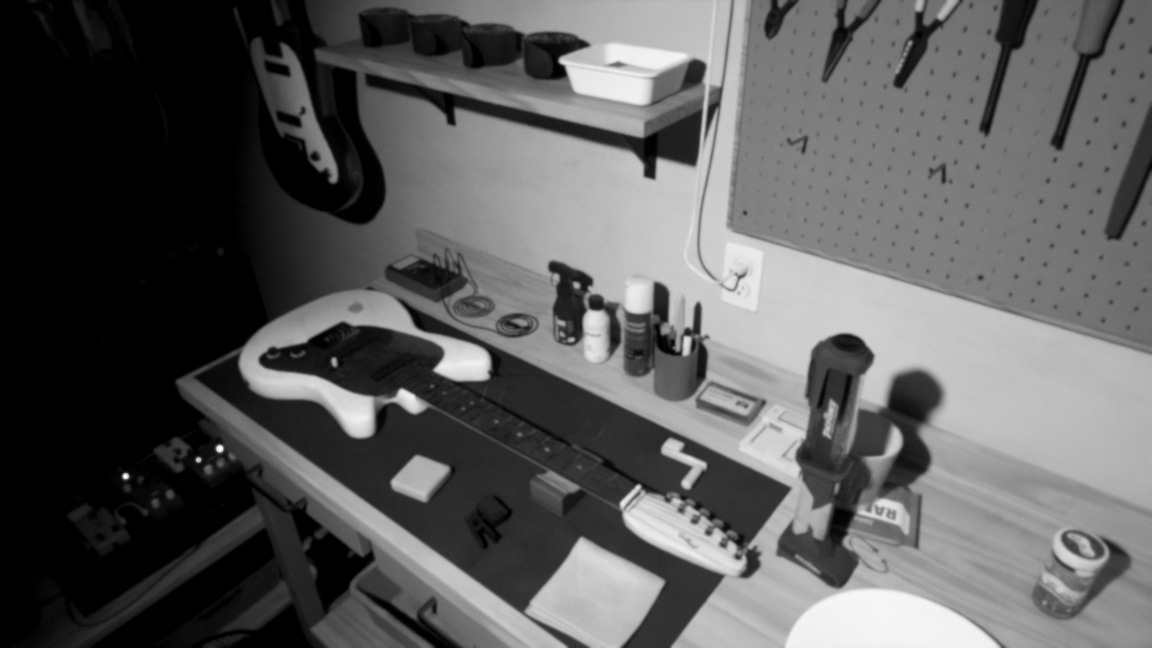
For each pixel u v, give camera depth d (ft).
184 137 7.669
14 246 9.032
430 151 5.247
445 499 3.606
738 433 3.966
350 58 4.275
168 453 5.862
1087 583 2.868
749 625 3.010
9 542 5.378
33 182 8.084
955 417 3.609
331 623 5.770
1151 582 3.132
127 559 5.137
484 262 5.220
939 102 2.963
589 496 3.599
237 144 7.010
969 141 2.957
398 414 4.146
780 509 3.517
